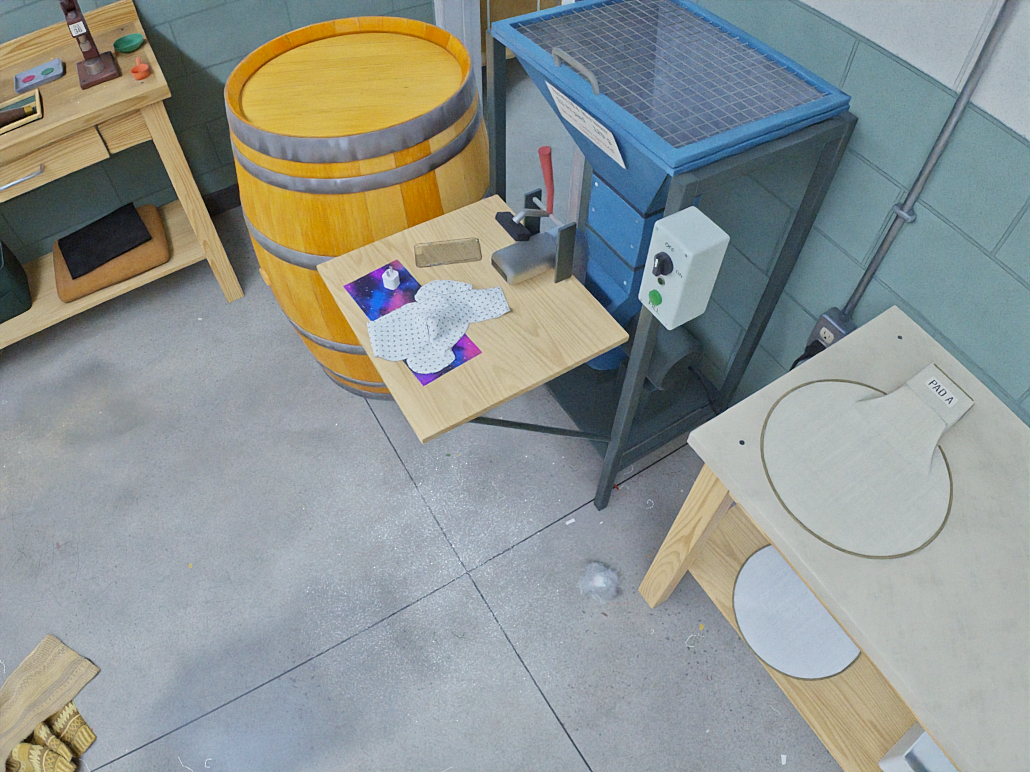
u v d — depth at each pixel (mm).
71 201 2202
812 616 1404
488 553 1761
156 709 1493
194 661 1570
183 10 1966
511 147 2845
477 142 1525
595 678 1567
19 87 1642
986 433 1051
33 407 2023
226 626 1628
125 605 1648
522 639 1625
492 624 1647
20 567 1695
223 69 2190
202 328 2225
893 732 1257
